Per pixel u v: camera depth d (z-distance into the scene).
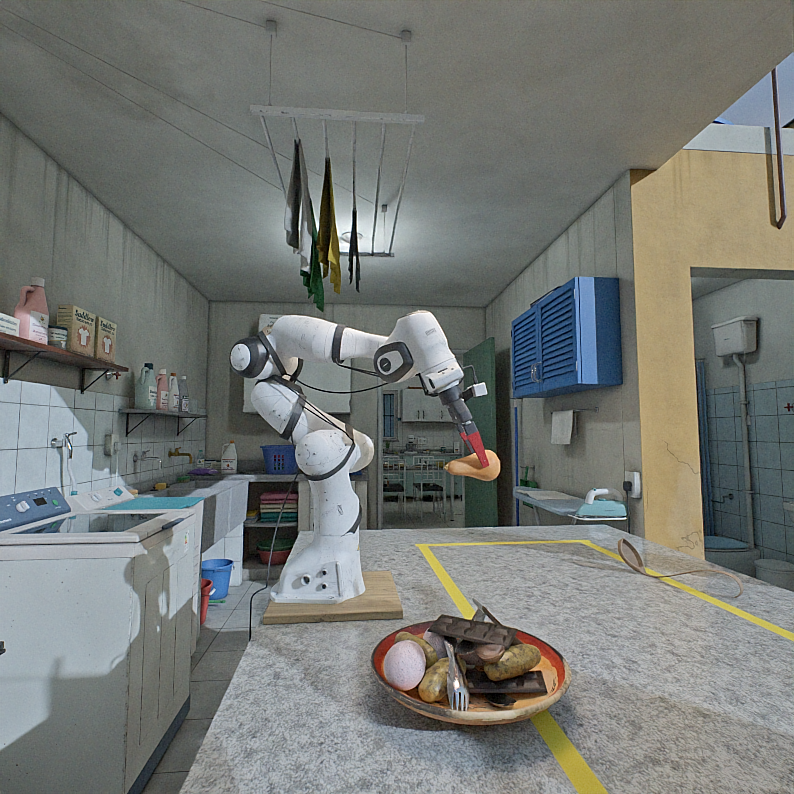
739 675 0.774
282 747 0.598
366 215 2.883
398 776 0.547
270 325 4.533
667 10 1.482
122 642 1.536
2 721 1.486
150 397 3.034
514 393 3.350
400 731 0.630
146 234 3.159
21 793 1.475
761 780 0.541
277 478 4.111
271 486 4.654
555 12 1.489
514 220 2.951
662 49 1.633
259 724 0.645
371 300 4.740
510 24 1.533
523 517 3.828
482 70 1.728
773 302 3.526
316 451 1.045
